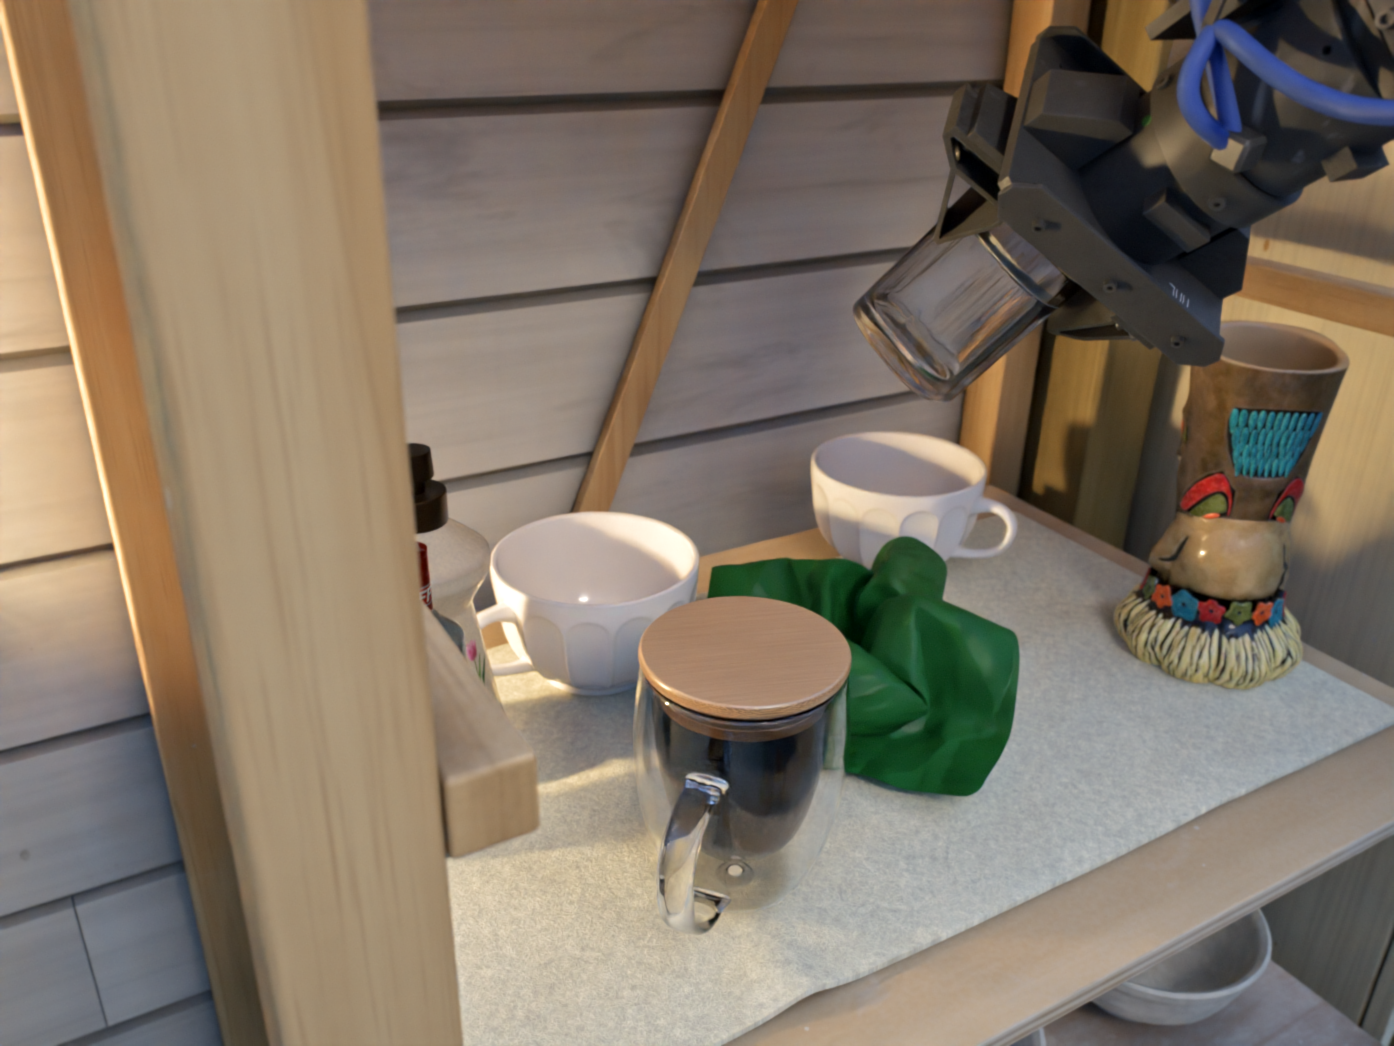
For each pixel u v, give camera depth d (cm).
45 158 55.8
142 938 79.4
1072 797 59.6
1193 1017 72.1
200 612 20.7
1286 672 69.6
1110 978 49.7
